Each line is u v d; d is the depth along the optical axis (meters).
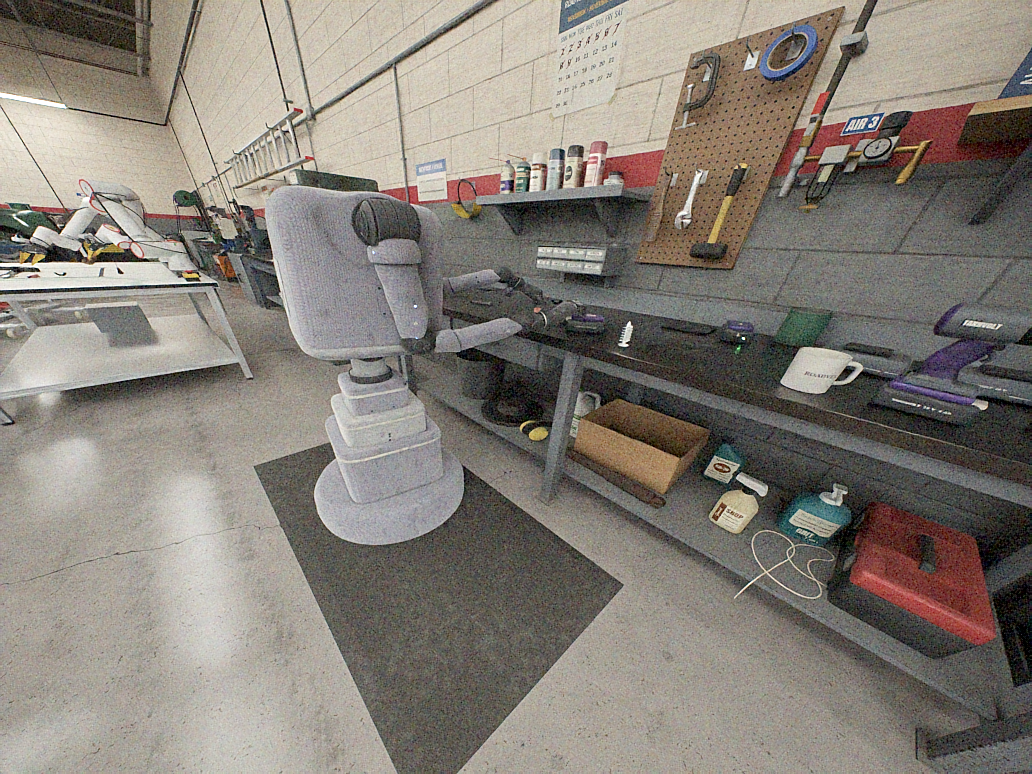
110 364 2.143
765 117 0.962
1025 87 0.586
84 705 0.768
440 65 1.737
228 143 5.084
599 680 0.852
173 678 0.821
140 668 0.837
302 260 0.671
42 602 0.972
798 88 0.899
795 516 1.034
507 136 1.611
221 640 0.901
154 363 2.188
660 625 0.982
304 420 1.977
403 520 1.150
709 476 1.304
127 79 7.672
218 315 2.189
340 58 2.319
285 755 0.707
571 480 1.570
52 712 0.755
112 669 0.832
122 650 0.871
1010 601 0.989
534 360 1.143
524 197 1.435
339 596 1.014
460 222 2.072
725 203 1.061
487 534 1.248
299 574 1.084
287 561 1.125
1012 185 0.689
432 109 1.889
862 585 0.795
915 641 0.764
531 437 1.491
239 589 1.031
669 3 1.033
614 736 0.755
